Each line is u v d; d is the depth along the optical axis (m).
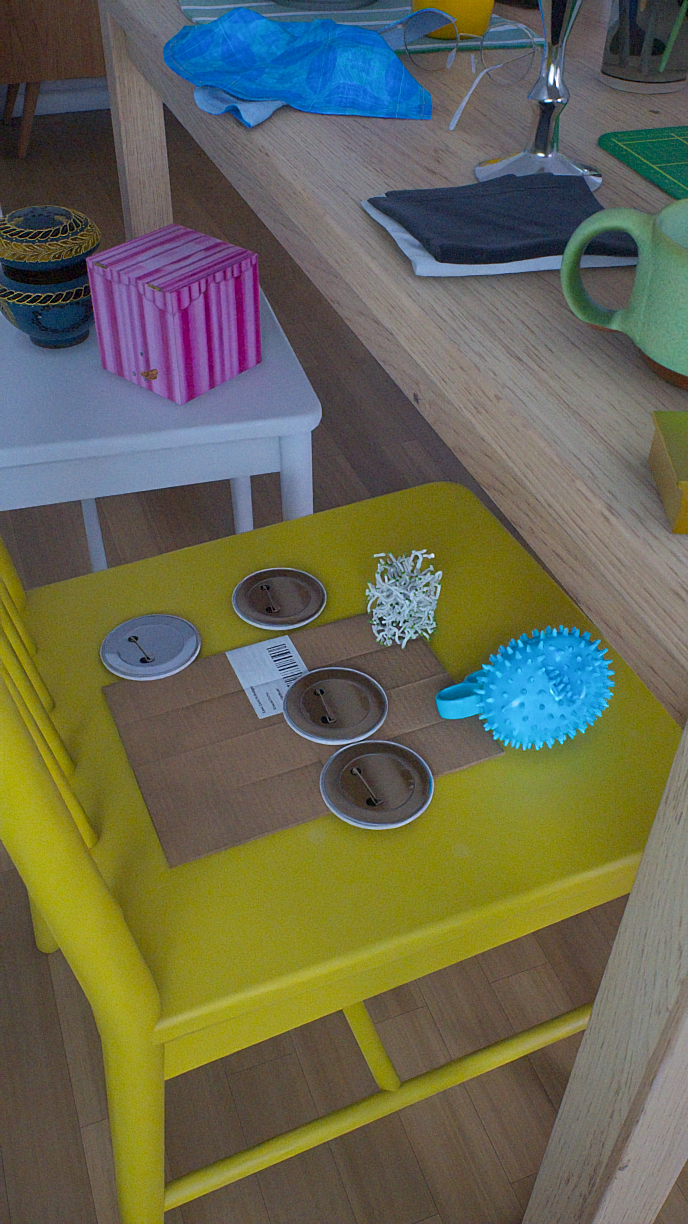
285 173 0.752
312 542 0.915
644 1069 0.578
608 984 0.596
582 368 0.544
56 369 1.134
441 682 0.786
